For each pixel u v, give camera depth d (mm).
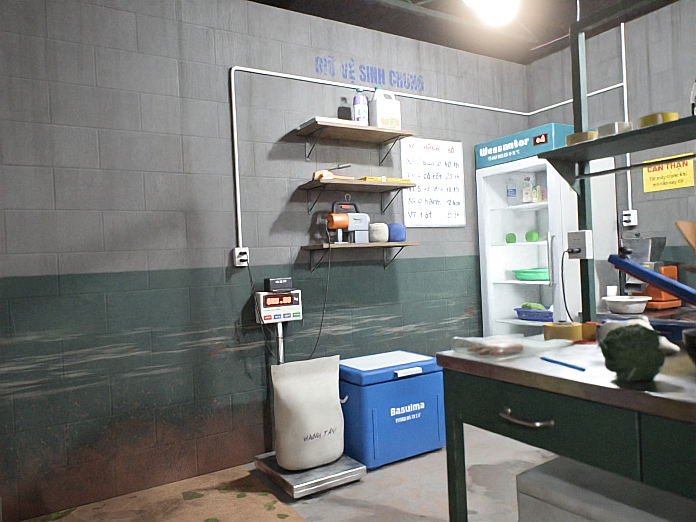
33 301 2377
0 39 2329
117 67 2582
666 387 1038
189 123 2762
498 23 5229
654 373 1086
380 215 3397
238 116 2904
